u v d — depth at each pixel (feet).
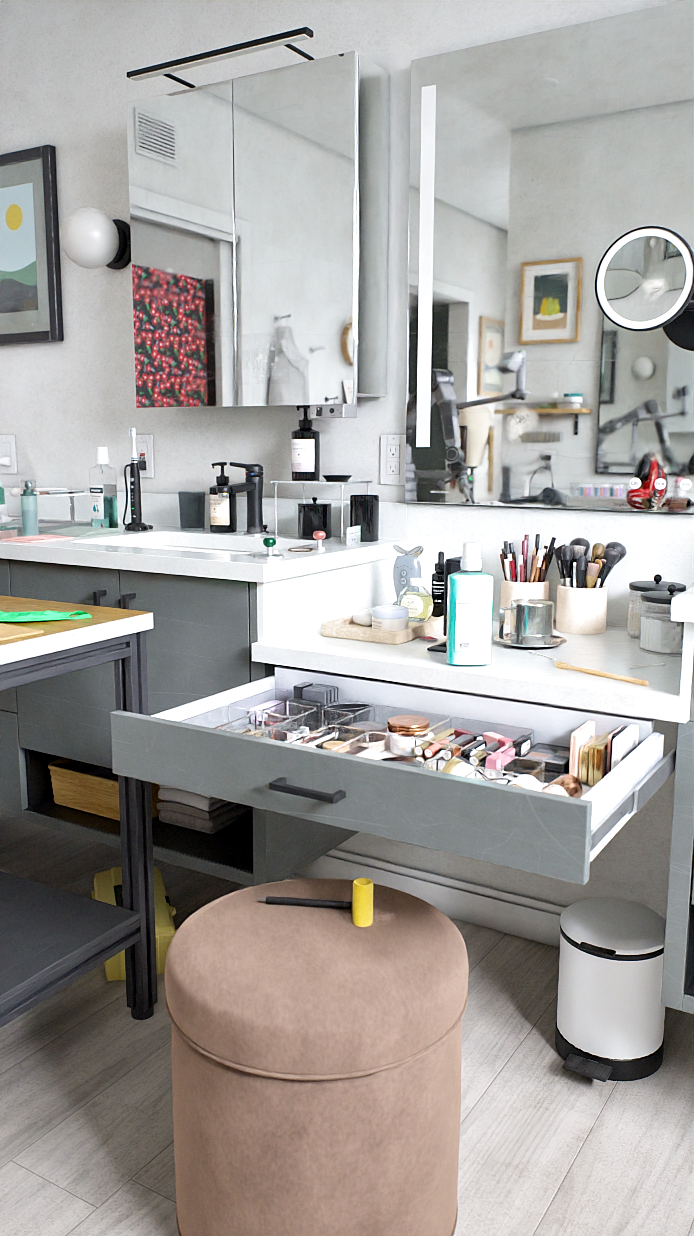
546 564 6.855
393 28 7.167
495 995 6.849
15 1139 5.417
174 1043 4.503
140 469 8.942
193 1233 4.479
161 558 6.546
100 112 8.680
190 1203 4.470
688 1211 4.927
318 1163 4.113
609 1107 5.697
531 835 4.000
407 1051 4.138
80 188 8.924
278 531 8.285
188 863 6.910
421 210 7.150
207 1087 4.245
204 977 4.301
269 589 6.282
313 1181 4.124
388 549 7.443
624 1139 5.436
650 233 5.649
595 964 5.857
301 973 4.315
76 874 8.737
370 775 4.364
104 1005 6.708
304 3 7.507
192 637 6.592
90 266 8.499
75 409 9.349
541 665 5.666
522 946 7.517
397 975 4.313
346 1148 4.117
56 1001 6.754
